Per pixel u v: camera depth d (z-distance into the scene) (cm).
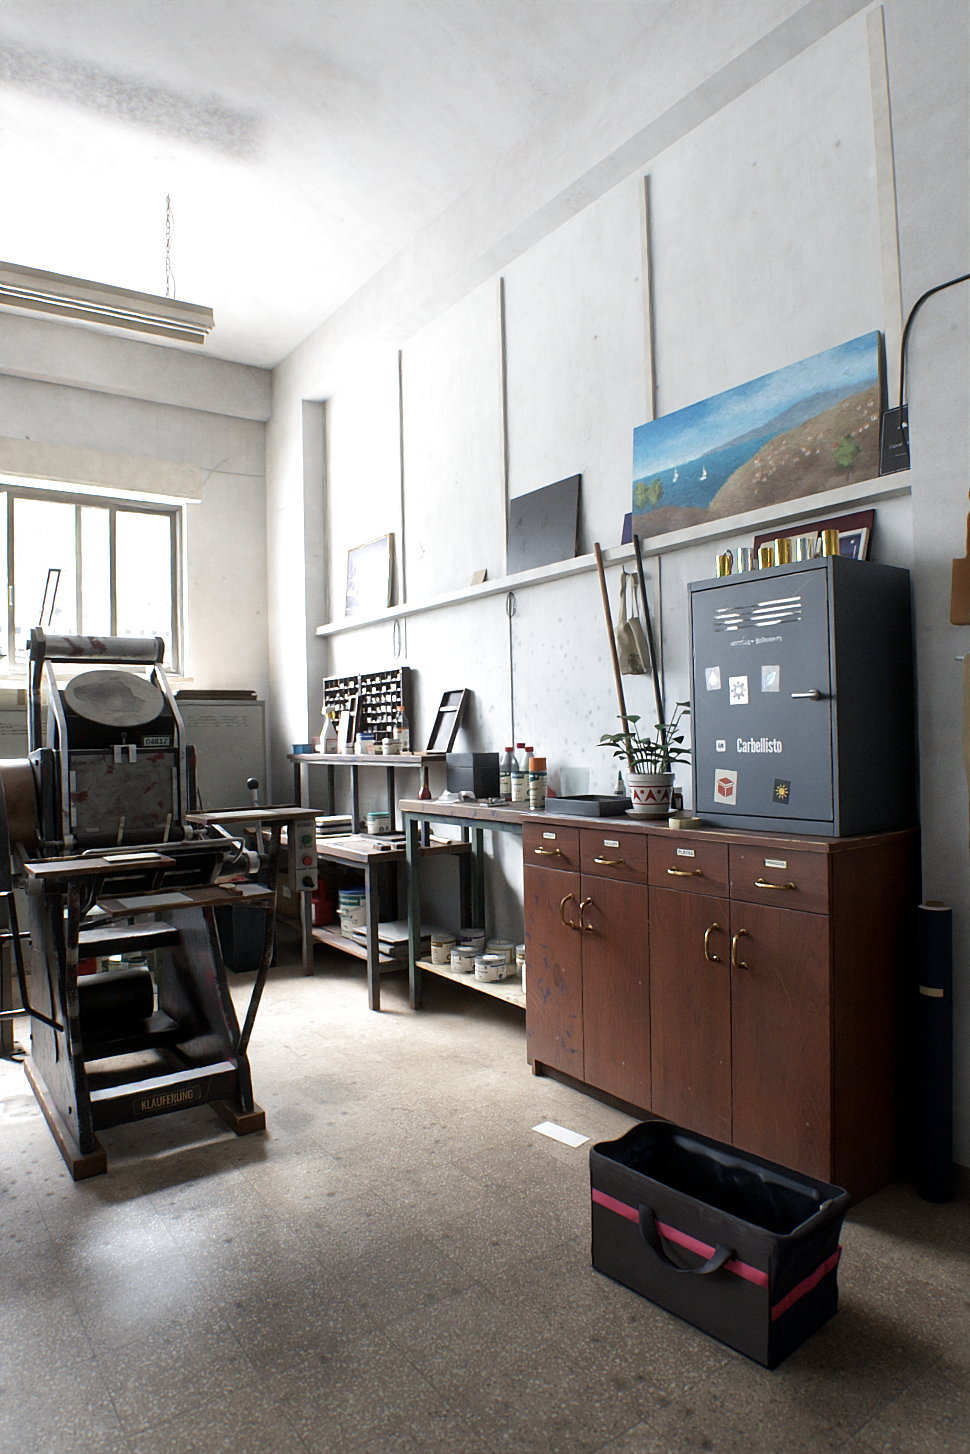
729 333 287.9
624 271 327.4
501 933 399.5
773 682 230.0
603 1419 146.5
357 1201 221.9
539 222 354.3
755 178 277.3
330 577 540.4
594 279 341.0
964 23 206.4
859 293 249.0
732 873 230.0
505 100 330.2
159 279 455.6
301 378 536.9
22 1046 337.2
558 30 295.4
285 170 369.3
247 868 280.8
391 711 465.8
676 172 304.8
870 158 244.4
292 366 548.2
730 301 287.2
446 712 425.2
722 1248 163.9
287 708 561.1
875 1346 161.8
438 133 348.6
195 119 334.9
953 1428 140.3
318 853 423.7
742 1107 228.0
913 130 218.7
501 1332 170.3
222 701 510.4
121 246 422.6
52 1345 166.4
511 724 389.6
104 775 283.9
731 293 286.8
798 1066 213.8
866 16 240.0
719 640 244.6
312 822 252.4
